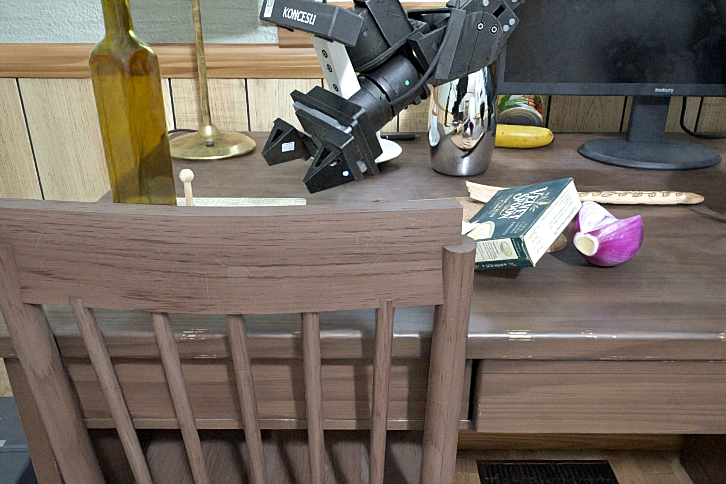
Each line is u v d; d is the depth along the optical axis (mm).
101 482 589
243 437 834
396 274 450
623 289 594
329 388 584
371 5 592
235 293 445
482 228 607
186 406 522
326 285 447
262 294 446
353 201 808
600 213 641
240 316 467
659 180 886
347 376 578
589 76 940
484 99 851
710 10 896
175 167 939
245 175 905
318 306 453
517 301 573
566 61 932
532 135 1009
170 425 603
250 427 534
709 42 913
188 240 428
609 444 1447
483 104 851
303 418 599
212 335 526
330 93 625
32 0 1069
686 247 680
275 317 547
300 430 846
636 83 942
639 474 1382
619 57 927
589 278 614
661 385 556
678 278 614
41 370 498
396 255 444
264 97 1135
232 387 584
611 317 548
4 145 1174
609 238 595
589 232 599
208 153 966
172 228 425
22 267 453
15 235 442
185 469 782
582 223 614
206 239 427
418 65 662
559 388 558
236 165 948
